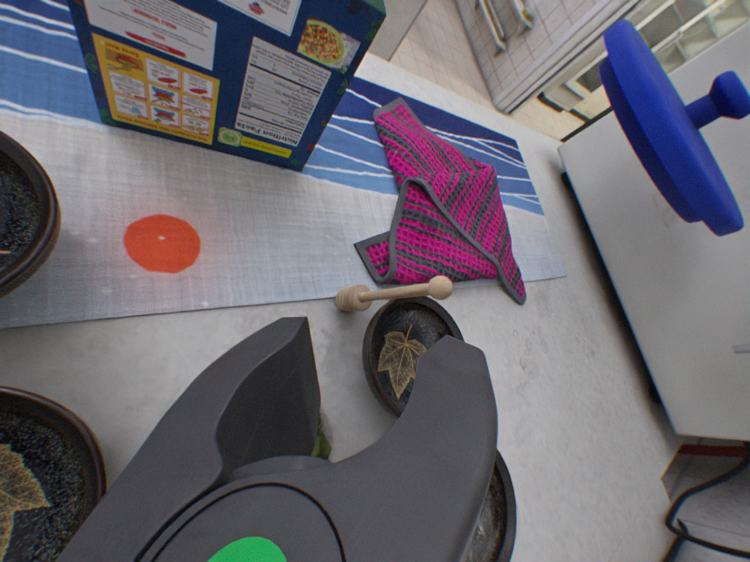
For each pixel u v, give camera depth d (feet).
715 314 1.336
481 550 0.675
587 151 1.696
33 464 0.395
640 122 0.784
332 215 0.839
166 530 0.188
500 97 8.930
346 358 0.734
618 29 0.868
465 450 0.229
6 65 0.546
